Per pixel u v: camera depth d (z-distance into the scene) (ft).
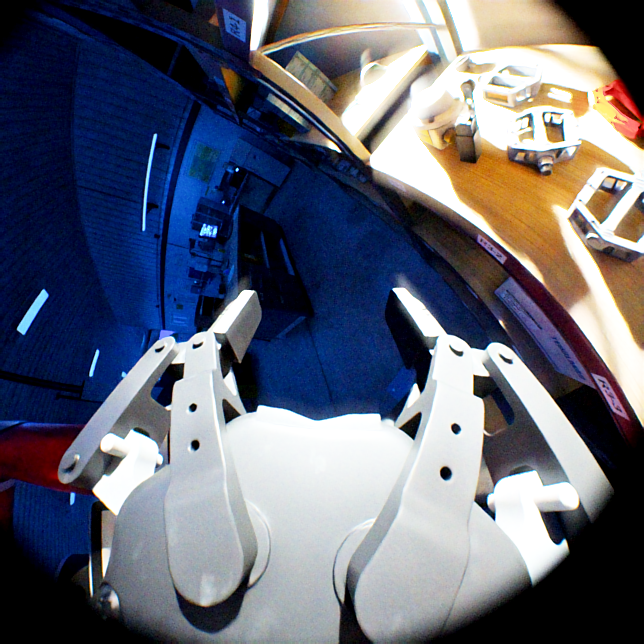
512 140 0.279
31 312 4.637
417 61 0.606
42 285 5.876
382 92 0.923
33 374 4.417
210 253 17.538
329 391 4.643
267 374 7.859
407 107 1.526
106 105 4.527
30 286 4.745
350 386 4.104
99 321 15.683
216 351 0.175
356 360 4.201
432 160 0.709
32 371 4.388
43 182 4.033
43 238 5.317
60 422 5.891
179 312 24.505
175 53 1.500
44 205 4.708
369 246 4.660
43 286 5.962
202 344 0.179
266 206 13.330
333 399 4.417
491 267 1.082
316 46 1.264
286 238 9.241
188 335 36.365
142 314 22.319
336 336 4.999
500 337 1.514
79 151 5.539
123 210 10.546
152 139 6.188
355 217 5.316
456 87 0.482
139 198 10.469
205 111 7.562
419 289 3.245
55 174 4.714
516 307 0.738
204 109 7.436
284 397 6.335
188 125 7.878
